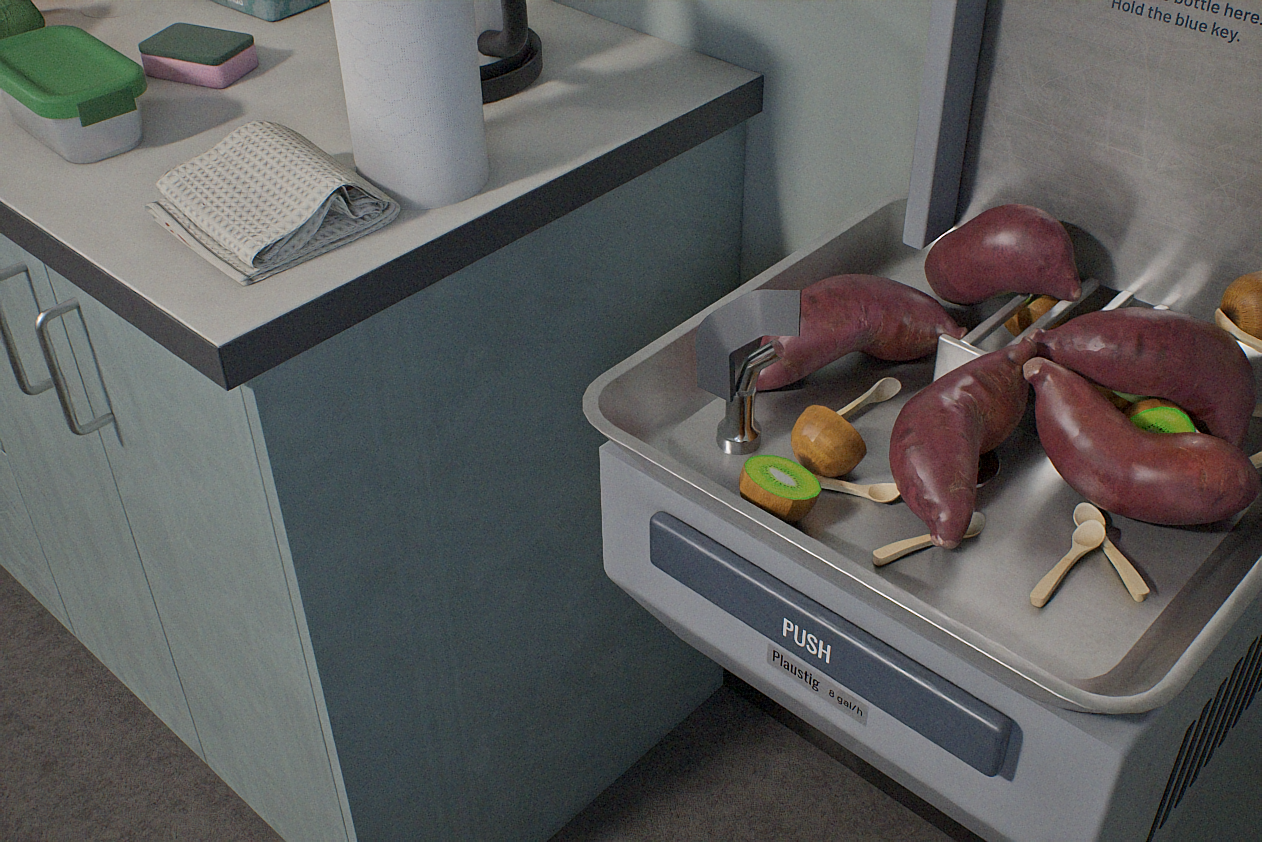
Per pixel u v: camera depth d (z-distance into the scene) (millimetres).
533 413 1299
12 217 1126
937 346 1054
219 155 1096
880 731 956
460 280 1146
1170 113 1002
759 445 1021
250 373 991
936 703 871
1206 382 957
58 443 1450
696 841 1680
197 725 1597
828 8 1231
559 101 1272
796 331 943
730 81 1304
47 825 1708
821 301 1049
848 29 1227
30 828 1705
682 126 1253
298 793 1440
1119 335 955
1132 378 958
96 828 1704
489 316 1193
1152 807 965
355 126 1090
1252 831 1340
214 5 1472
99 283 1058
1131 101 1018
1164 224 1047
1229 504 904
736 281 1472
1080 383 944
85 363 1266
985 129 1117
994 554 928
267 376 1031
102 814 1721
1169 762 936
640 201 1286
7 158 1192
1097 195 1075
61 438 1433
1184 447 909
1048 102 1066
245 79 1319
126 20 1441
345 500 1153
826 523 954
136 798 1739
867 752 1036
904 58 1200
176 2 1481
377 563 1219
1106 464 921
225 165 1087
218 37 1320
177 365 1108
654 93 1284
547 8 1456
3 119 1254
